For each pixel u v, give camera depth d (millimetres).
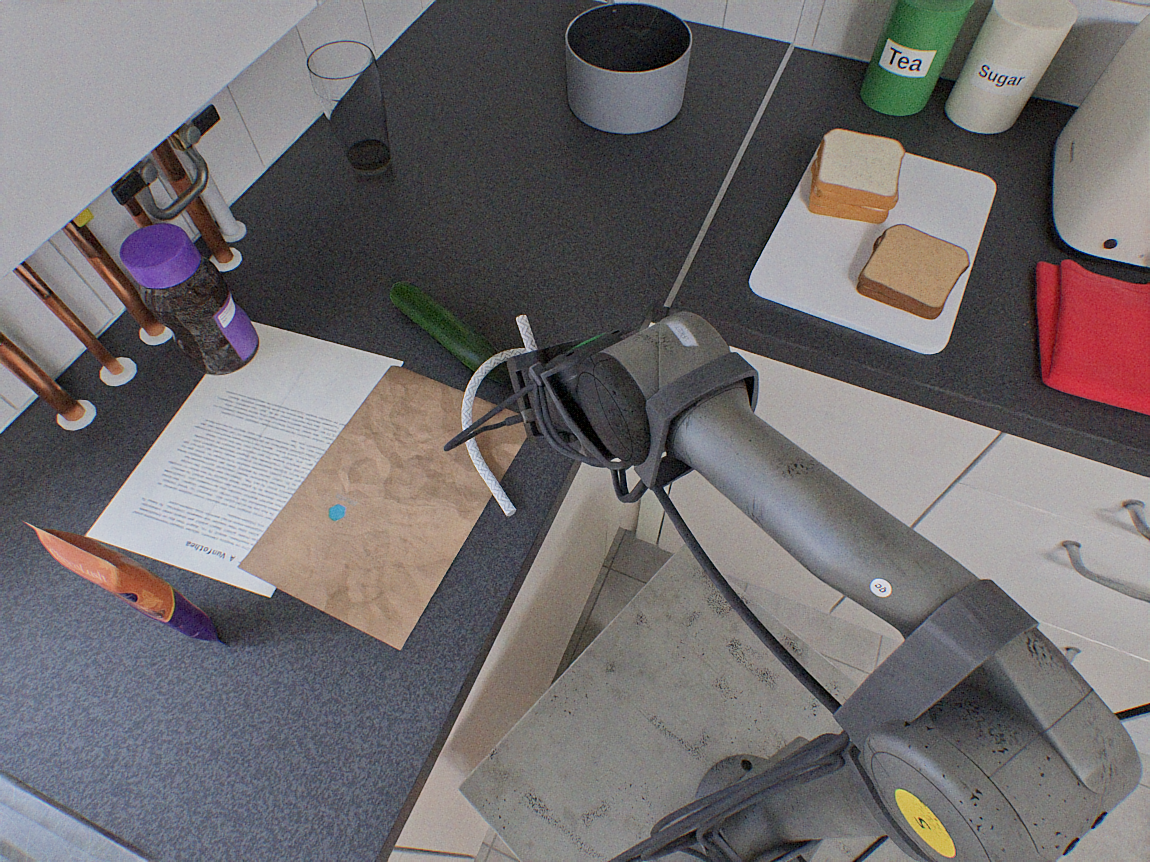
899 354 820
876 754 281
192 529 713
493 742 996
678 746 700
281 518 715
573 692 728
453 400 790
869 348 825
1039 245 909
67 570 692
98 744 609
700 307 861
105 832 573
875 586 269
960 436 868
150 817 580
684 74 1008
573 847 656
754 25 1156
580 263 902
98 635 658
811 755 314
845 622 1572
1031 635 258
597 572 1453
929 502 999
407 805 593
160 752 605
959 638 252
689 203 958
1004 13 918
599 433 395
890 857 650
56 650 651
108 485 740
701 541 1399
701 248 913
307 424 777
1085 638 1118
